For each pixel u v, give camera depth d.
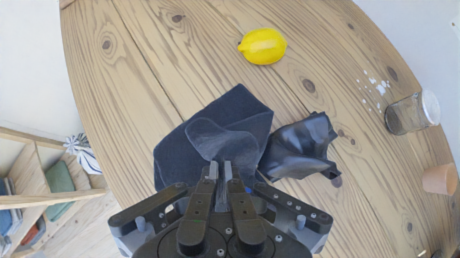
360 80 0.271
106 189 1.060
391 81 0.276
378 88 0.270
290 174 0.213
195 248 0.065
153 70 0.260
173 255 0.066
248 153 0.191
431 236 0.225
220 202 0.181
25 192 0.555
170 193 0.110
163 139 0.230
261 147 0.213
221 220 0.091
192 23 0.277
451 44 0.166
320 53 0.275
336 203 0.236
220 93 0.256
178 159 0.227
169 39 0.270
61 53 0.494
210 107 0.242
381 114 0.262
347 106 0.261
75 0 0.286
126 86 0.253
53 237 0.946
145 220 0.090
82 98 0.248
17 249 0.621
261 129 0.232
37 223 0.775
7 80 0.329
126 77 0.256
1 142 0.433
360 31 0.293
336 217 0.232
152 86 0.255
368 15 0.307
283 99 0.258
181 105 0.251
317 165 0.192
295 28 0.282
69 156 0.951
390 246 0.224
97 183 1.063
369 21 0.302
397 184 0.243
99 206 1.035
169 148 0.227
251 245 0.067
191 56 0.265
